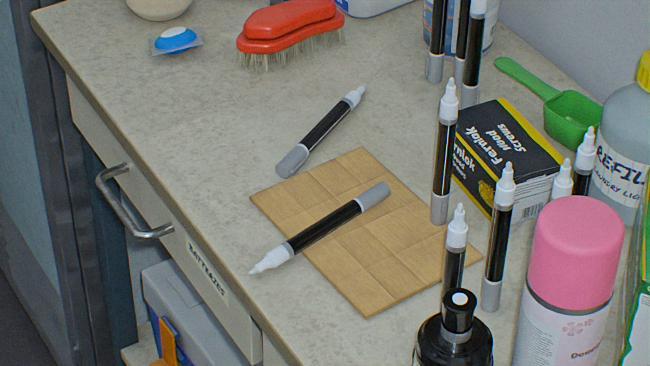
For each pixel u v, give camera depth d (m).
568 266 0.792
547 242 0.794
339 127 1.245
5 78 1.680
